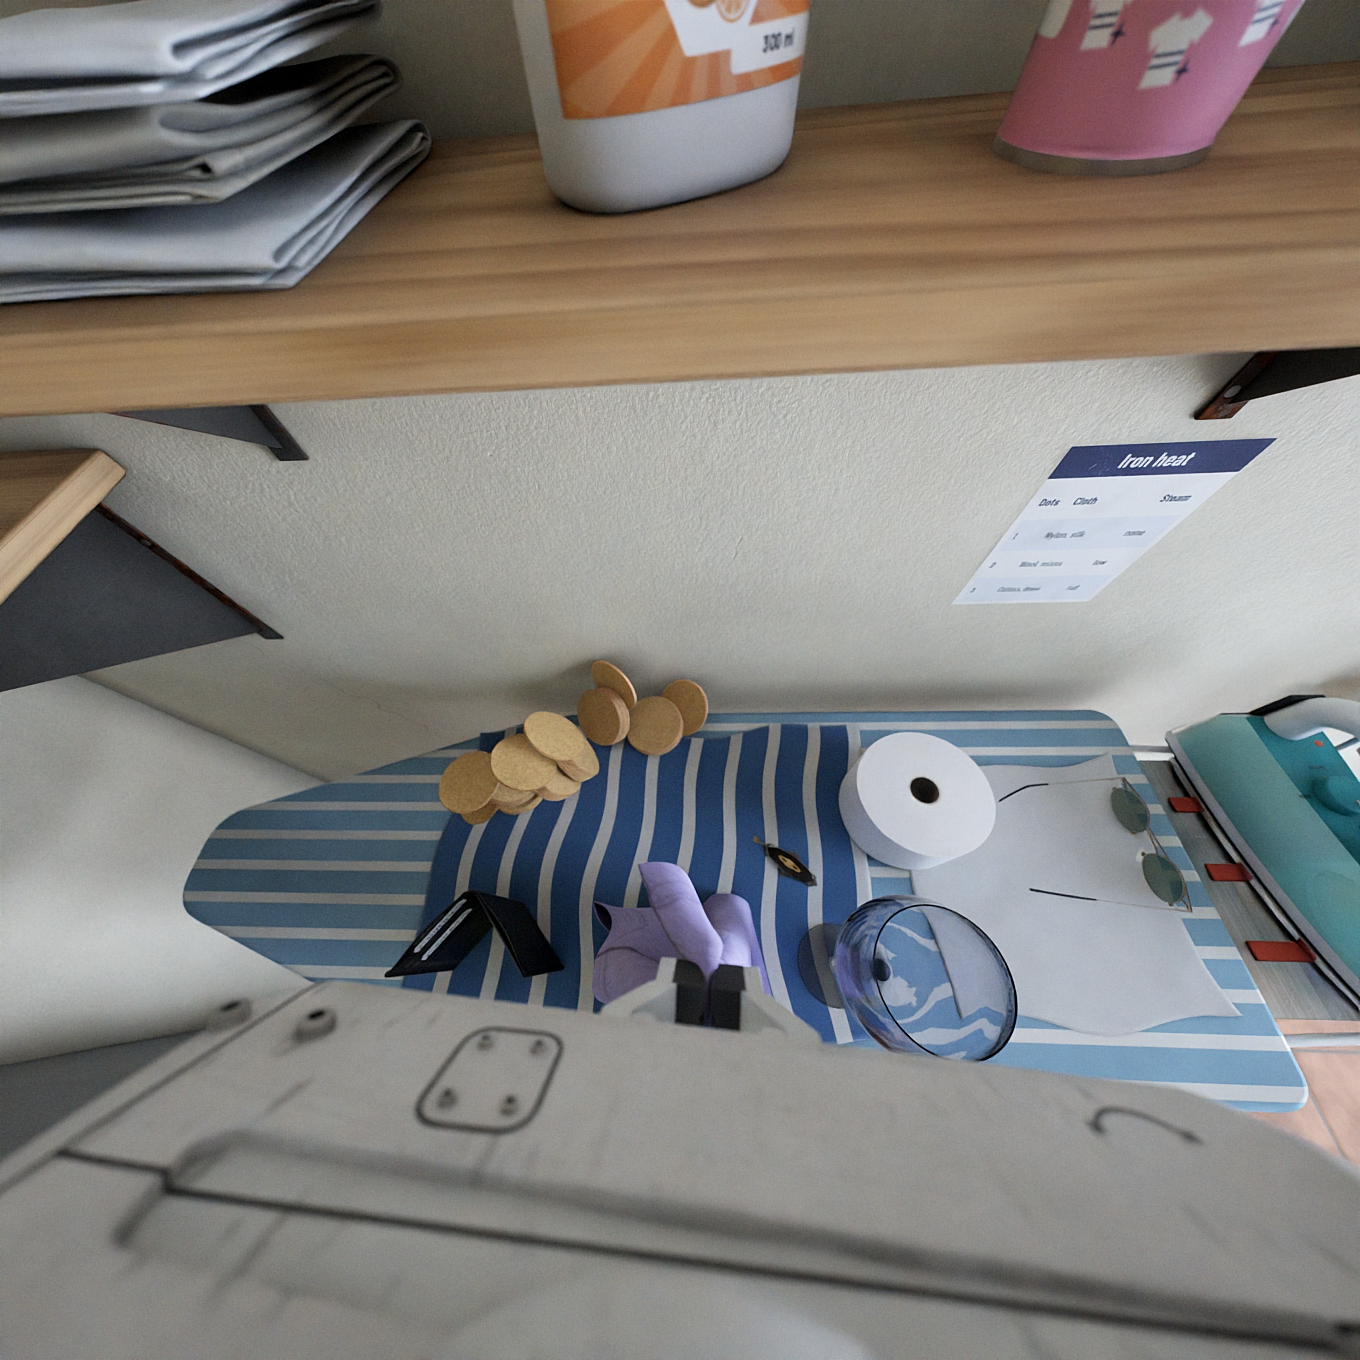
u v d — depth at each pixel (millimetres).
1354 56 168
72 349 114
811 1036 103
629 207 128
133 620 381
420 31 167
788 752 562
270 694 635
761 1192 60
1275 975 436
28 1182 56
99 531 359
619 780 557
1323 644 486
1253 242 97
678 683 575
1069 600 430
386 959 475
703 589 429
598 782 557
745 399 278
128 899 650
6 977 534
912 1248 54
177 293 119
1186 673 542
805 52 169
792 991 440
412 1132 66
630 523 362
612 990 188
